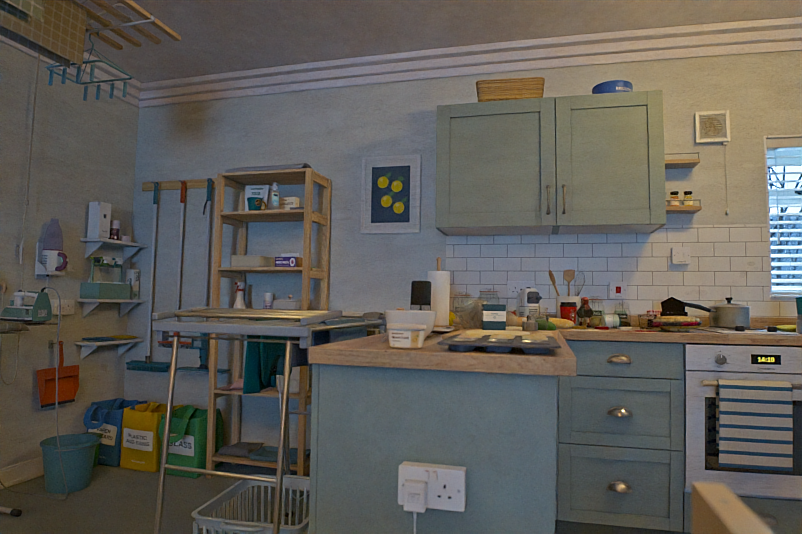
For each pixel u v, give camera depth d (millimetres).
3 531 2183
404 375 1209
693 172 2737
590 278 2836
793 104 2632
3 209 2731
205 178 3510
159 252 3564
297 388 3080
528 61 2983
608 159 2548
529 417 1132
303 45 3044
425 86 3156
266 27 2841
